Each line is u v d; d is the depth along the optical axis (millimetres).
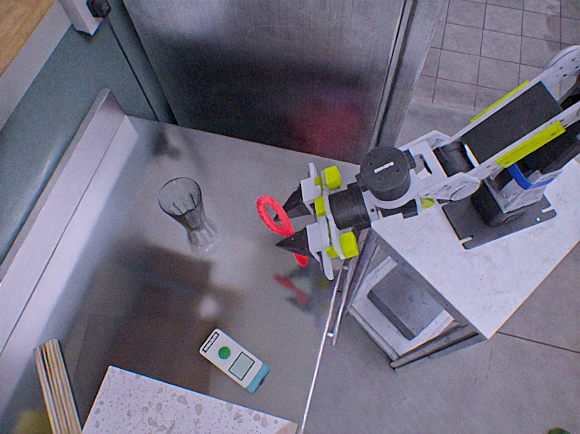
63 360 775
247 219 883
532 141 523
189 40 924
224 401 739
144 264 848
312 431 1483
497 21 2270
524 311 1633
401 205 566
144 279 835
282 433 716
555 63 508
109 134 958
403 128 1997
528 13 2288
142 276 838
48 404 733
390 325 1480
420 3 699
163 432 721
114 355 777
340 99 966
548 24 2251
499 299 797
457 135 586
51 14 744
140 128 985
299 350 772
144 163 946
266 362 765
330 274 593
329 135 1103
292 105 1033
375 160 537
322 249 609
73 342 788
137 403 741
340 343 1604
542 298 1652
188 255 853
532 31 2232
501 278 814
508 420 1479
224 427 722
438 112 2030
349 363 1573
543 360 1558
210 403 738
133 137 975
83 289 830
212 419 727
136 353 777
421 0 694
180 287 827
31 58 725
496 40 2212
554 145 630
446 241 848
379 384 1540
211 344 757
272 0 773
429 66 2149
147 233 876
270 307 806
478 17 2284
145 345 783
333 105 992
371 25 764
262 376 735
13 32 428
